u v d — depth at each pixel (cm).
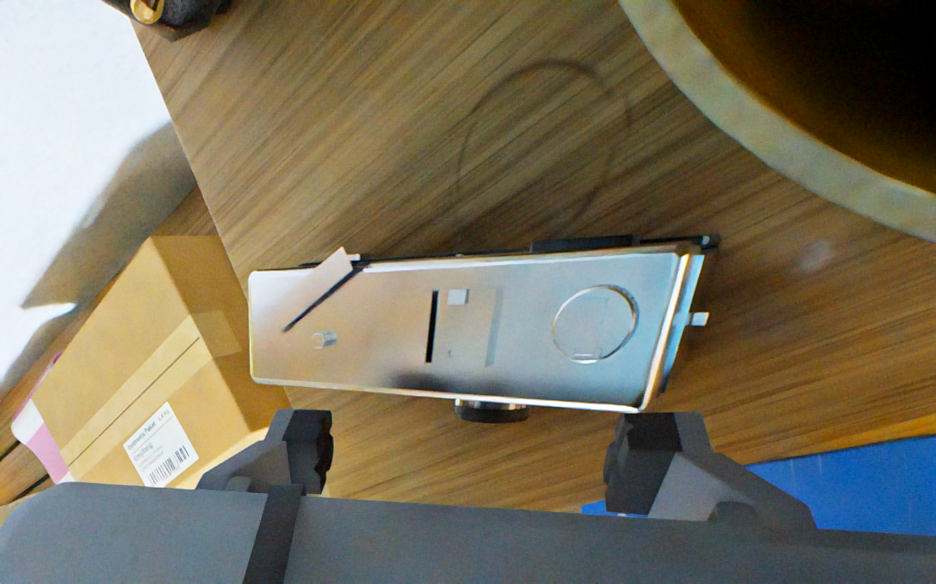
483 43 19.1
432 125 20.9
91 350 69.1
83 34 42.7
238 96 24.9
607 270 13.8
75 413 75.6
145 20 20.4
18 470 114.9
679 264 12.9
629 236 13.5
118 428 71.3
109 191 63.1
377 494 27.9
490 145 20.0
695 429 12.6
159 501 13.3
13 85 44.3
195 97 26.1
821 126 6.9
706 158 16.9
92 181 60.1
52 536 13.3
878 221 5.7
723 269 17.6
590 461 21.7
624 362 14.2
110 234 72.0
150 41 26.4
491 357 16.0
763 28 8.8
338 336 18.6
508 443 23.3
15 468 115.4
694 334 18.2
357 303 17.8
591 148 18.4
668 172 17.5
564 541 10.2
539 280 14.7
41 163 54.1
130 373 66.4
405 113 21.2
